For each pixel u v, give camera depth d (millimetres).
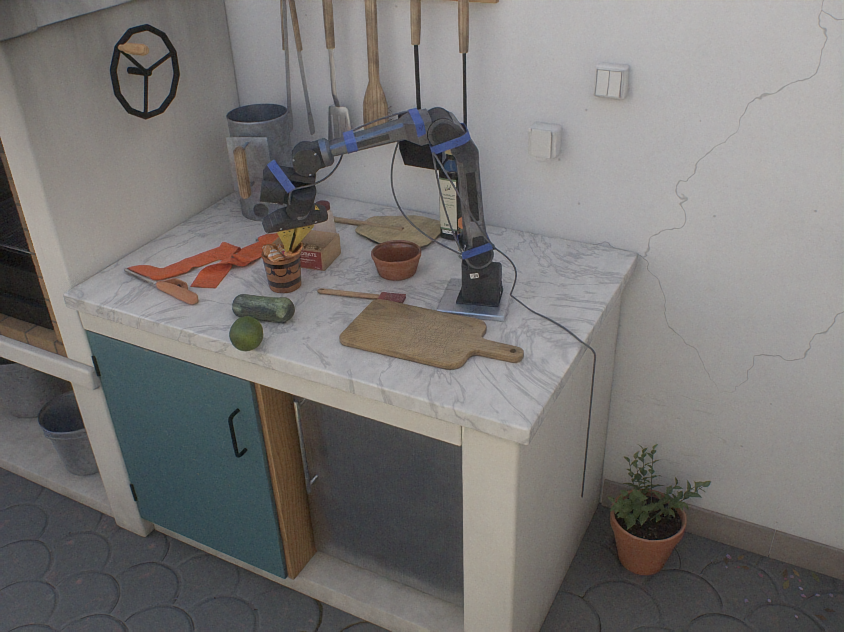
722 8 1688
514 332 1755
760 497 2225
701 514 2334
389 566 2113
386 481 1953
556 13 1854
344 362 1683
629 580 2251
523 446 1586
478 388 1592
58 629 2177
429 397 1574
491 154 2105
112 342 2029
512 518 1658
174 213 2261
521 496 1655
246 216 2293
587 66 1880
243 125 2135
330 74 2151
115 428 2222
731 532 2315
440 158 2125
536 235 2140
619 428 2336
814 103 1693
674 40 1763
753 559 2294
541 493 1802
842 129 1691
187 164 2264
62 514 2542
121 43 1892
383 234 2152
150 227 2191
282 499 2062
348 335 1739
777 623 2111
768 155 1787
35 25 1724
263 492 2036
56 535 2467
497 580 1774
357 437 1924
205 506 2198
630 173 1956
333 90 2169
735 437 2171
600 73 1833
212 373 1898
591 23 1828
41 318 2202
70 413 2681
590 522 2439
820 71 1659
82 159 1942
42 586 2301
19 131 1798
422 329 1748
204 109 2276
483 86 2024
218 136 2352
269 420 1932
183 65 2168
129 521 2437
